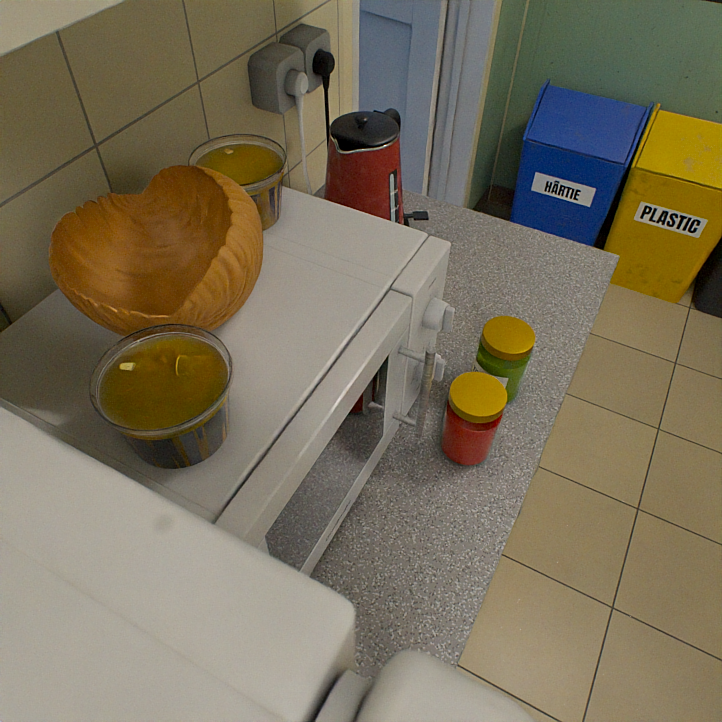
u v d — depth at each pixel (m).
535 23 2.240
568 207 2.315
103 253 0.637
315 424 0.560
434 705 0.171
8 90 0.618
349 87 1.268
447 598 0.724
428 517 0.793
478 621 1.587
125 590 0.187
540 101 2.190
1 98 0.615
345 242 0.733
